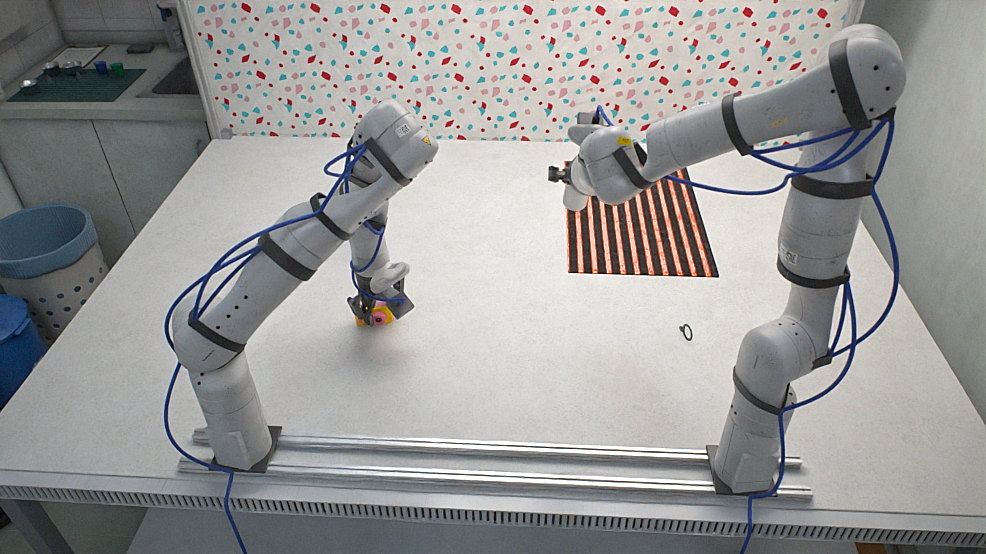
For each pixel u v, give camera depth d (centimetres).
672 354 149.8
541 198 198.3
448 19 202.6
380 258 141.0
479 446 129.1
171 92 262.1
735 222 188.0
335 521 190.3
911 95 207.0
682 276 170.3
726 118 85.9
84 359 150.6
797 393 140.9
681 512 120.6
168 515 192.2
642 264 173.6
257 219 191.7
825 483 124.4
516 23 202.0
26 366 223.2
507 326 157.2
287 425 136.0
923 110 200.5
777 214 190.7
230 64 215.1
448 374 146.0
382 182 101.3
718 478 122.4
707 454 126.8
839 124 81.0
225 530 188.5
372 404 139.9
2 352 214.8
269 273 103.6
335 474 125.0
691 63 206.0
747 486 119.2
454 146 222.6
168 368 148.2
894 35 217.5
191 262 176.9
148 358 150.6
